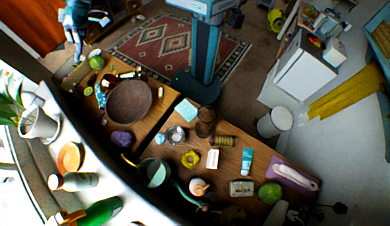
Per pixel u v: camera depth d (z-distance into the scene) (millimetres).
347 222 266
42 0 367
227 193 508
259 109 1508
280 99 1310
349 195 341
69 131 378
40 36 458
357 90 456
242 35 2069
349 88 523
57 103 427
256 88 1624
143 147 645
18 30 336
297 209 468
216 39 792
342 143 525
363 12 557
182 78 1330
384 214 179
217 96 1265
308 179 479
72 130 381
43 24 452
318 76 839
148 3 2555
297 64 897
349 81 530
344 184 395
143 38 1946
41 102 394
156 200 461
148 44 1881
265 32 2183
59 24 534
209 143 573
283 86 1169
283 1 3216
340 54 627
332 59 699
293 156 958
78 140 369
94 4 1491
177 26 2091
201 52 965
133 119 570
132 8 2115
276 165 531
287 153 1074
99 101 587
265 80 1686
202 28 768
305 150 844
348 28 734
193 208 480
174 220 308
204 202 427
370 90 392
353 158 413
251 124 1431
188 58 1766
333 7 1100
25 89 387
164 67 1692
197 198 497
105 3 1634
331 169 520
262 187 471
